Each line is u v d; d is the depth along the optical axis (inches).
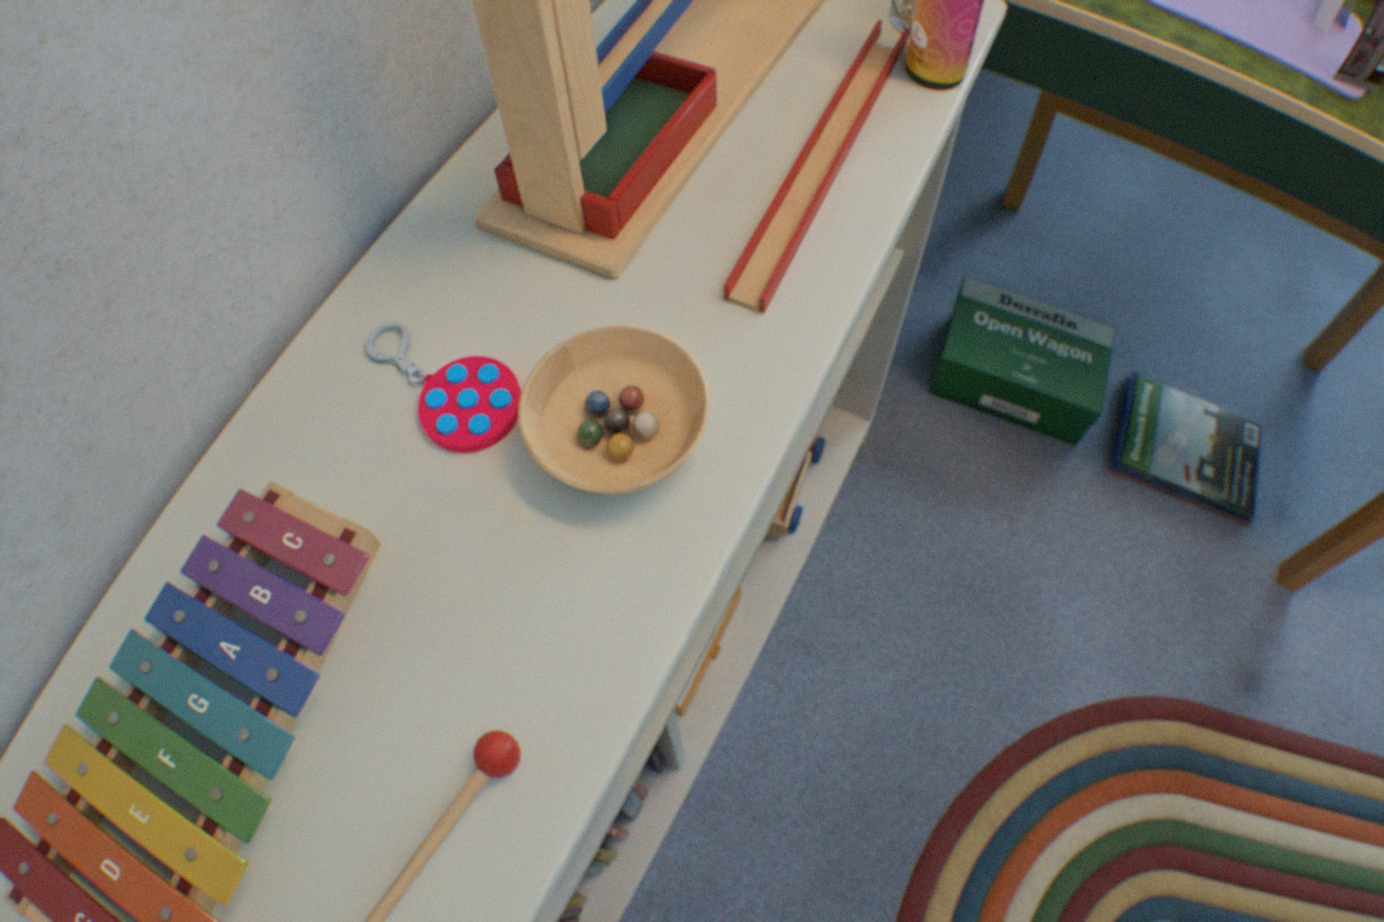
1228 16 28.31
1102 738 47.32
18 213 13.38
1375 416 56.92
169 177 16.48
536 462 19.72
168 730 15.84
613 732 16.78
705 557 18.46
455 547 18.81
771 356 20.81
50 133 13.30
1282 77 26.70
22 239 13.69
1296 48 27.46
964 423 58.19
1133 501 54.77
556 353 19.49
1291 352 60.04
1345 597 50.30
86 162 14.36
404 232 23.40
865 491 56.12
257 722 15.90
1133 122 31.06
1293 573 49.36
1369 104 26.16
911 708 49.29
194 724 15.89
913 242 39.66
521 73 17.84
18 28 11.67
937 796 46.73
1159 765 46.25
